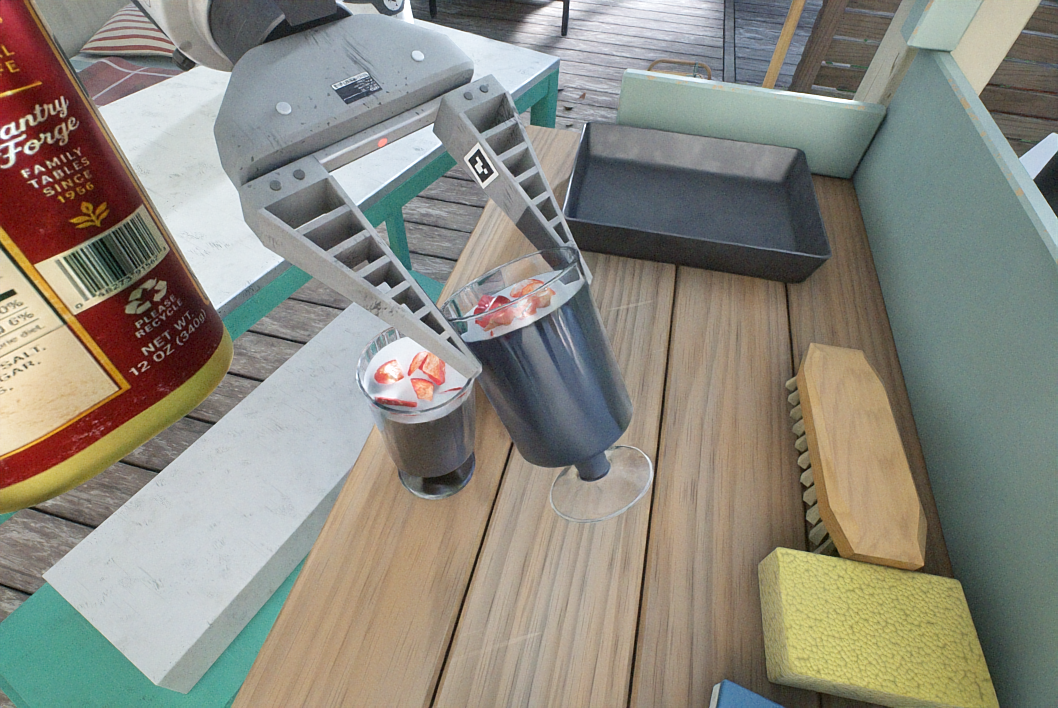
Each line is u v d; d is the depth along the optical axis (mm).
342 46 236
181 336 98
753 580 350
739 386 451
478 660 317
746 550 362
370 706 301
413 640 323
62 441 86
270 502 966
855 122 606
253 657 895
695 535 368
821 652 292
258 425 1068
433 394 308
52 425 84
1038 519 297
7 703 1024
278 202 209
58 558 1201
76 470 89
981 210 402
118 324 87
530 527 370
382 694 305
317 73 227
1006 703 291
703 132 660
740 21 3454
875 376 399
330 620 329
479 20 3335
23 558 1199
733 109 630
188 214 595
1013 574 305
